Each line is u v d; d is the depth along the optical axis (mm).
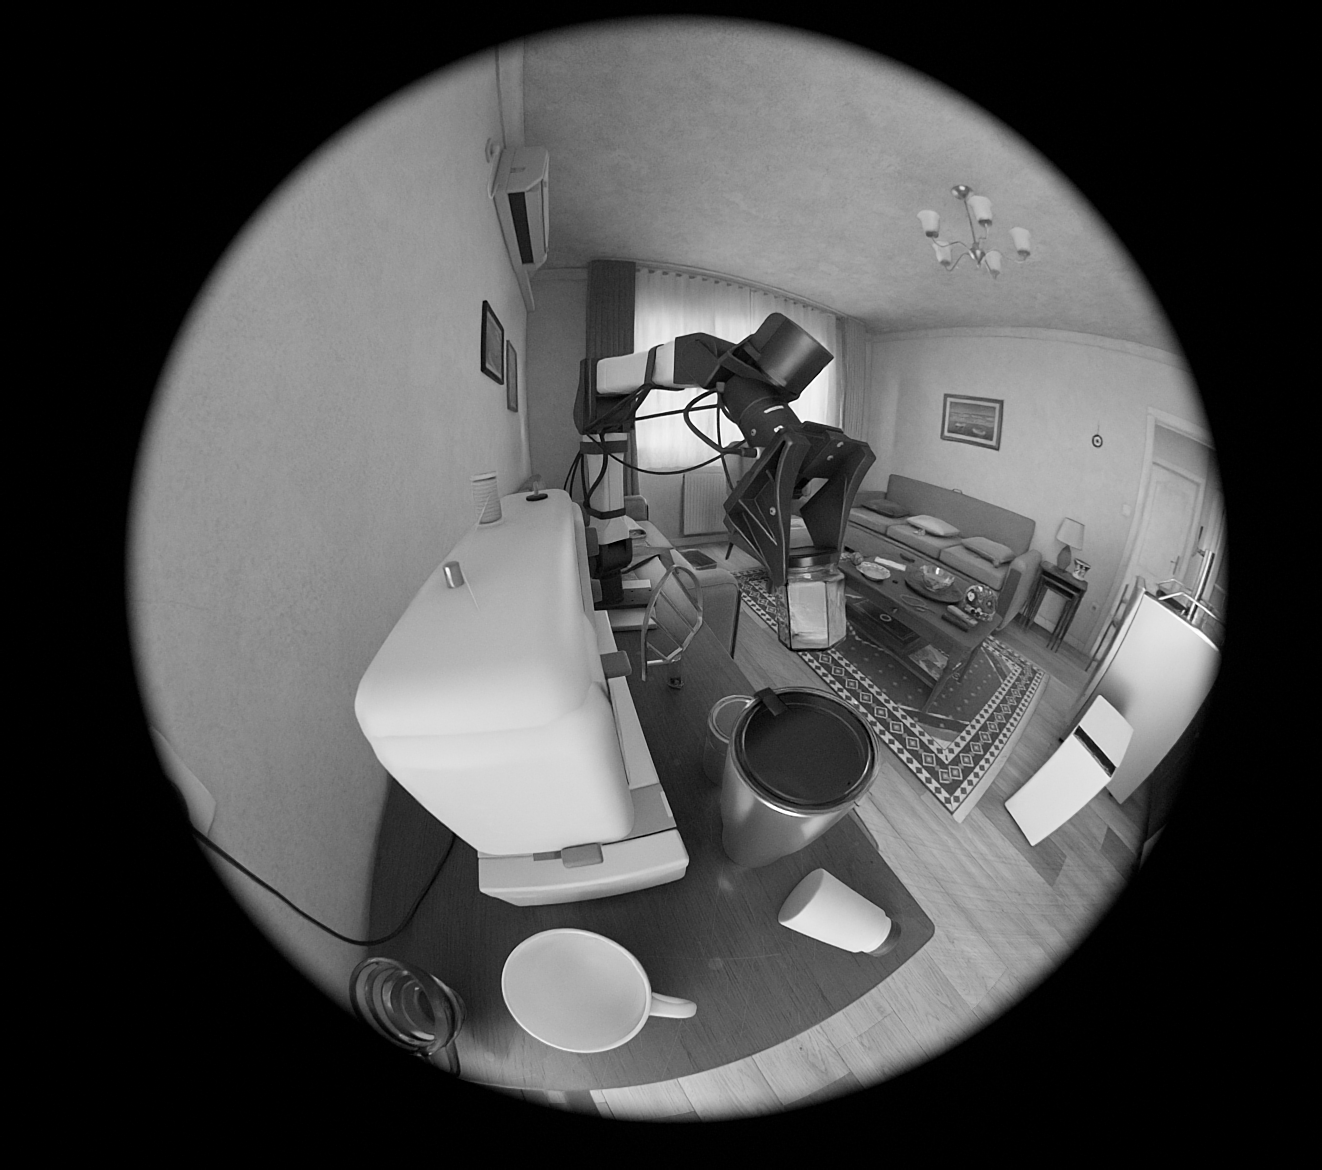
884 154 360
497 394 1199
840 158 486
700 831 260
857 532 2887
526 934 138
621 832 132
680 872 190
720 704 320
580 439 2468
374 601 335
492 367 1033
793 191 819
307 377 157
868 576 1465
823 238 1205
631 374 386
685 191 926
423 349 449
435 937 101
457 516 740
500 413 1282
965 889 386
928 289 1369
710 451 2699
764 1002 87
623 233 1344
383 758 70
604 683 124
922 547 2163
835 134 349
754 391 268
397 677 81
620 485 544
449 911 133
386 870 141
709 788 310
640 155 631
